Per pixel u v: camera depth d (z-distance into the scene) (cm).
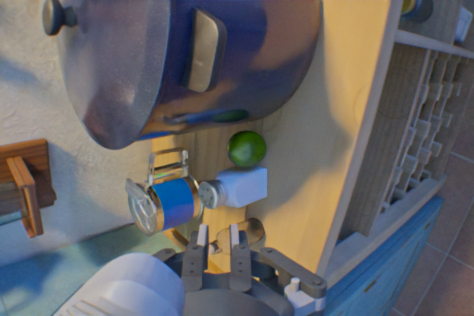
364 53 36.4
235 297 14.5
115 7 27.5
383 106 62.9
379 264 76.7
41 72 53.5
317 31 38.9
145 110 30.0
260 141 47.2
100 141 38.8
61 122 59.5
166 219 58.7
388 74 60.8
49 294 56.1
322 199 44.6
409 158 84.3
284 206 49.7
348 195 44.6
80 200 68.5
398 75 59.5
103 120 35.0
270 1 32.6
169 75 28.5
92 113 36.3
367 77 36.8
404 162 85.4
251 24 31.7
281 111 46.7
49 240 66.6
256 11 31.6
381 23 34.1
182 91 30.8
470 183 104.8
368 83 36.8
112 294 8.2
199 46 27.0
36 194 48.6
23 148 54.3
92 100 34.7
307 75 42.5
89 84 33.9
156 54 26.8
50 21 30.6
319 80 41.4
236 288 17.9
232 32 30.5
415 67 56.8
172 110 32.1
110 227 76.6
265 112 44.9
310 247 47.6
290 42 36.4
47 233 65.7
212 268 67.6
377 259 78.8
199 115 35.8
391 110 61.9
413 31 68.7
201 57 27.1
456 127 95.9
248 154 46.2
